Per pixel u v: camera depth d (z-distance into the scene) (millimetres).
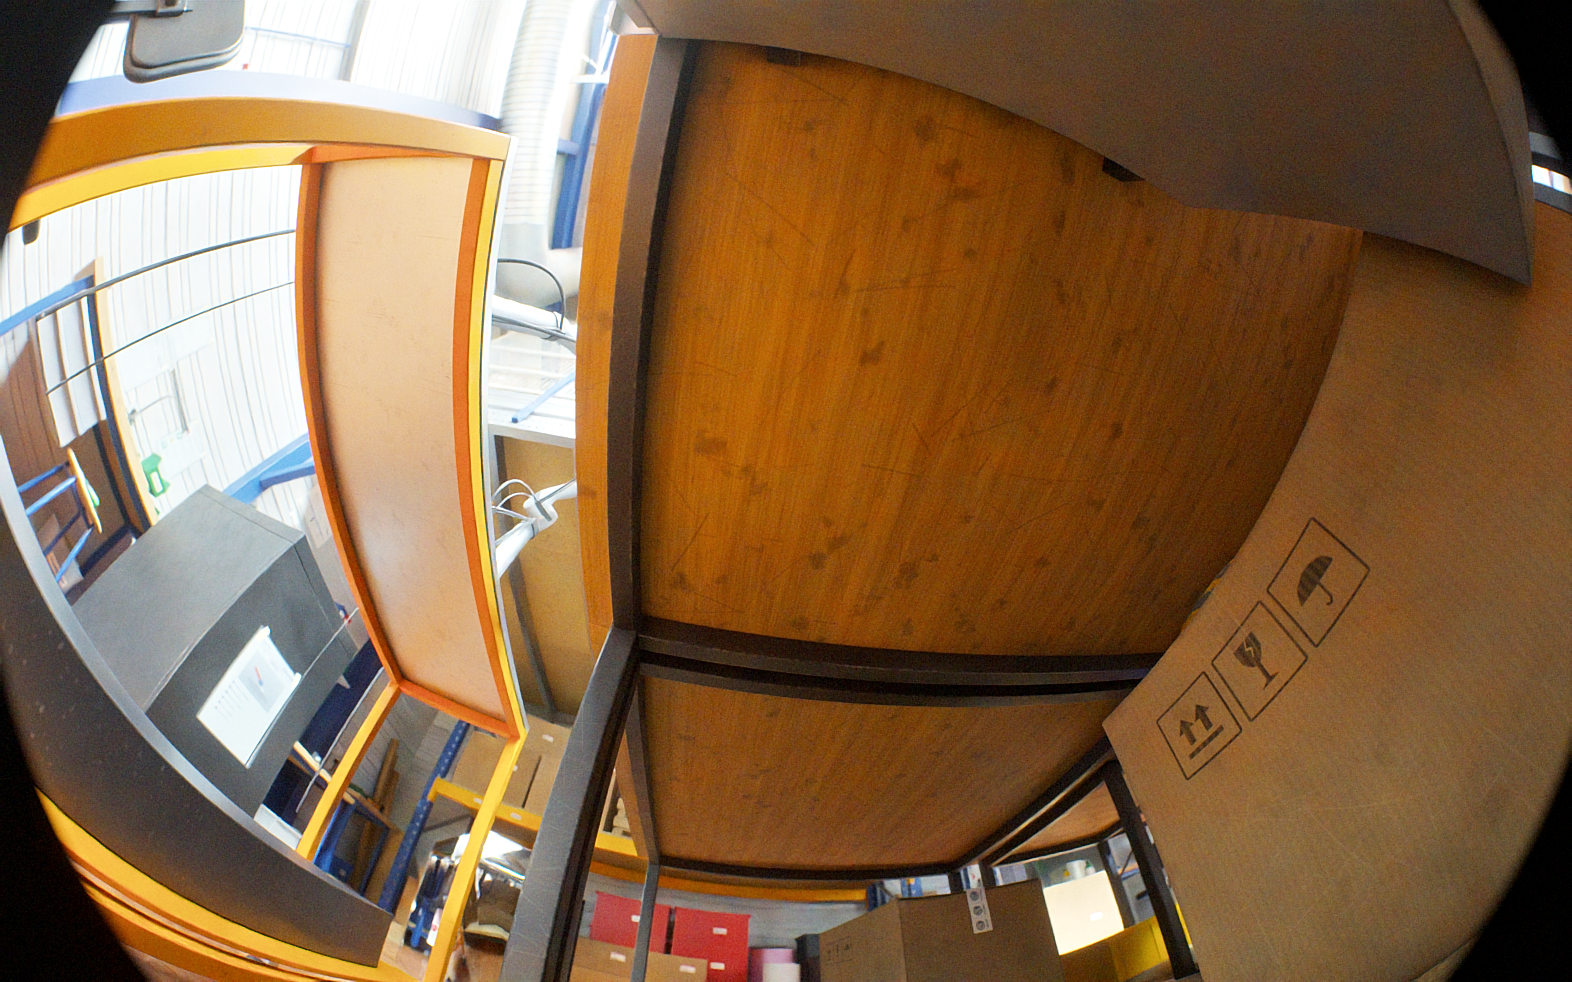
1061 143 346
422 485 494
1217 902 156
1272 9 51
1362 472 166
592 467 508
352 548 543
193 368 941
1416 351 114
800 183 377
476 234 341
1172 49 121
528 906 247
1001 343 446
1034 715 768
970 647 656
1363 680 130
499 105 2938
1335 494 190
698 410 479
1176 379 458
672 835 1053
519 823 2311
